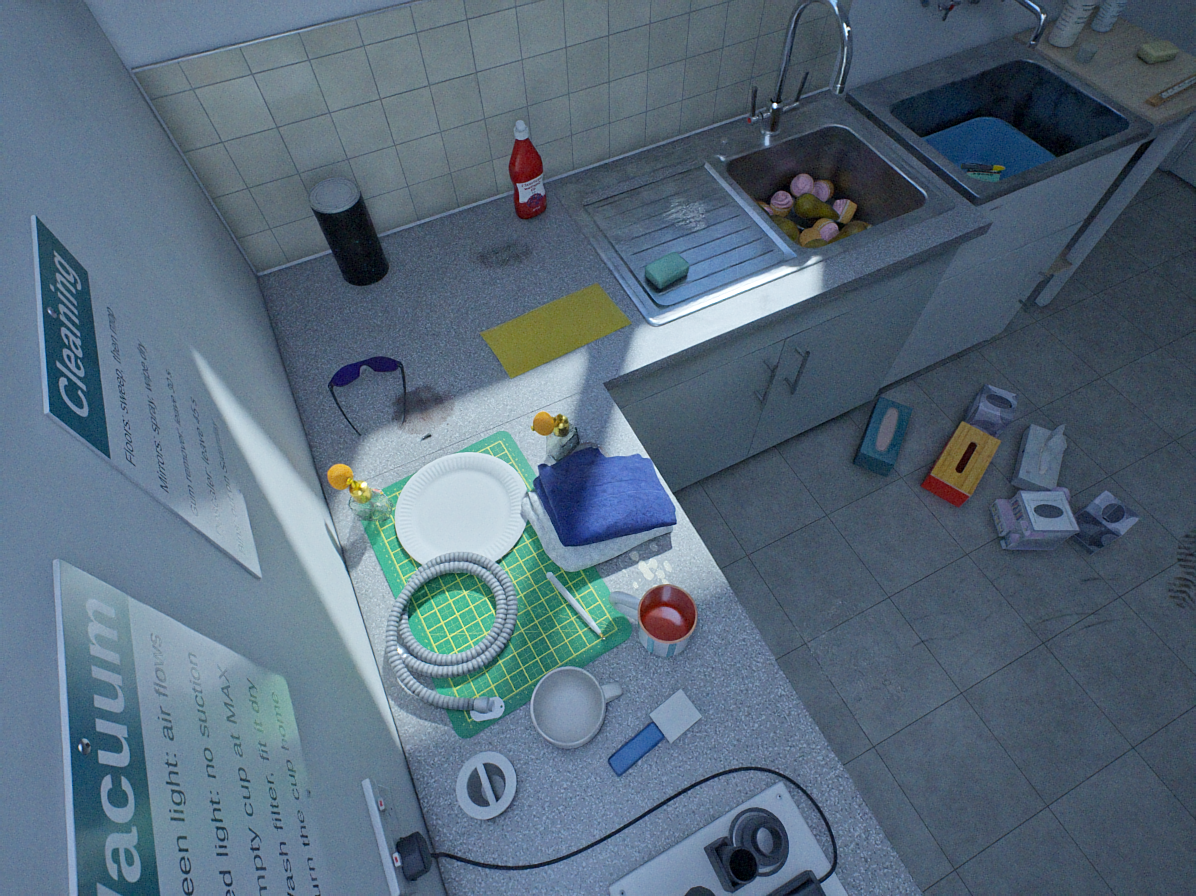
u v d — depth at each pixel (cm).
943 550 205.9
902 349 213.7
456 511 115.4
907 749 176.3
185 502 57.1
